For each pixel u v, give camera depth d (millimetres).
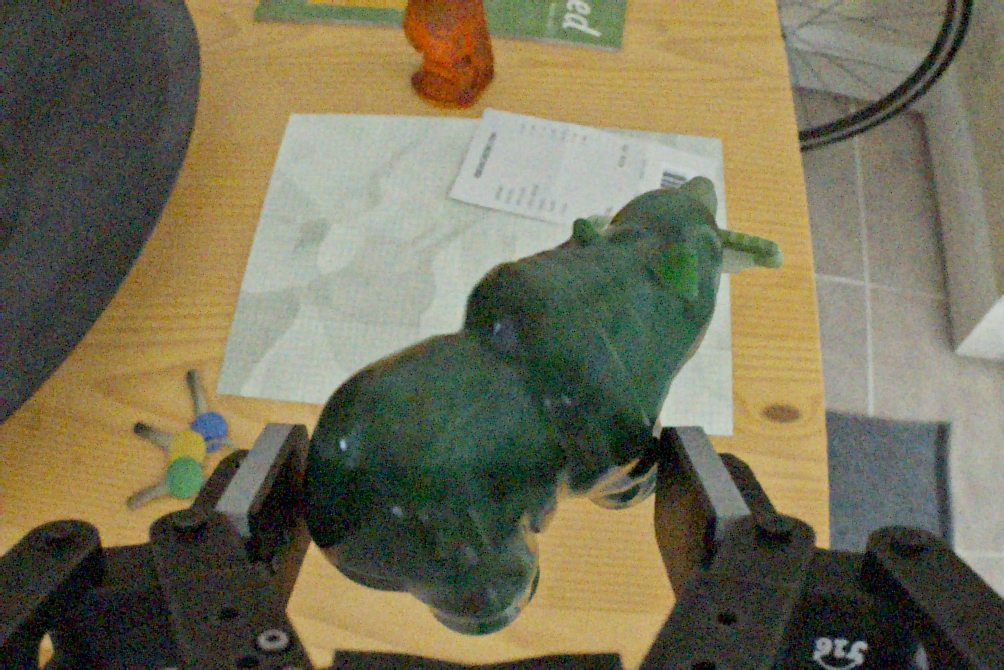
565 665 89
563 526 462
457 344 134
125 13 565
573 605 443
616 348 132
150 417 491
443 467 124
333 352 508
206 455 480
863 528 1193
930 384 1301
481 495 127
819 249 1415
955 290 1349
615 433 134
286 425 149
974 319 1256
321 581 448
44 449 480
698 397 494
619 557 454
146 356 509
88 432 486
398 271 532
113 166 504
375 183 562
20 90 573
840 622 106
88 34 570
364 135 581
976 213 1295
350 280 530
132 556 111
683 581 132
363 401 127
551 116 588
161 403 495
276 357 507
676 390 496
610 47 612
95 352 510
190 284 531
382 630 437
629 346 134
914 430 1259
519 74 606
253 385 499
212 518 113
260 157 576
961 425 1268
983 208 1283
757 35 627
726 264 183
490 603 145
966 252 1313
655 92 598
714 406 491
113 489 470
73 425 488
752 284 528
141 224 471
